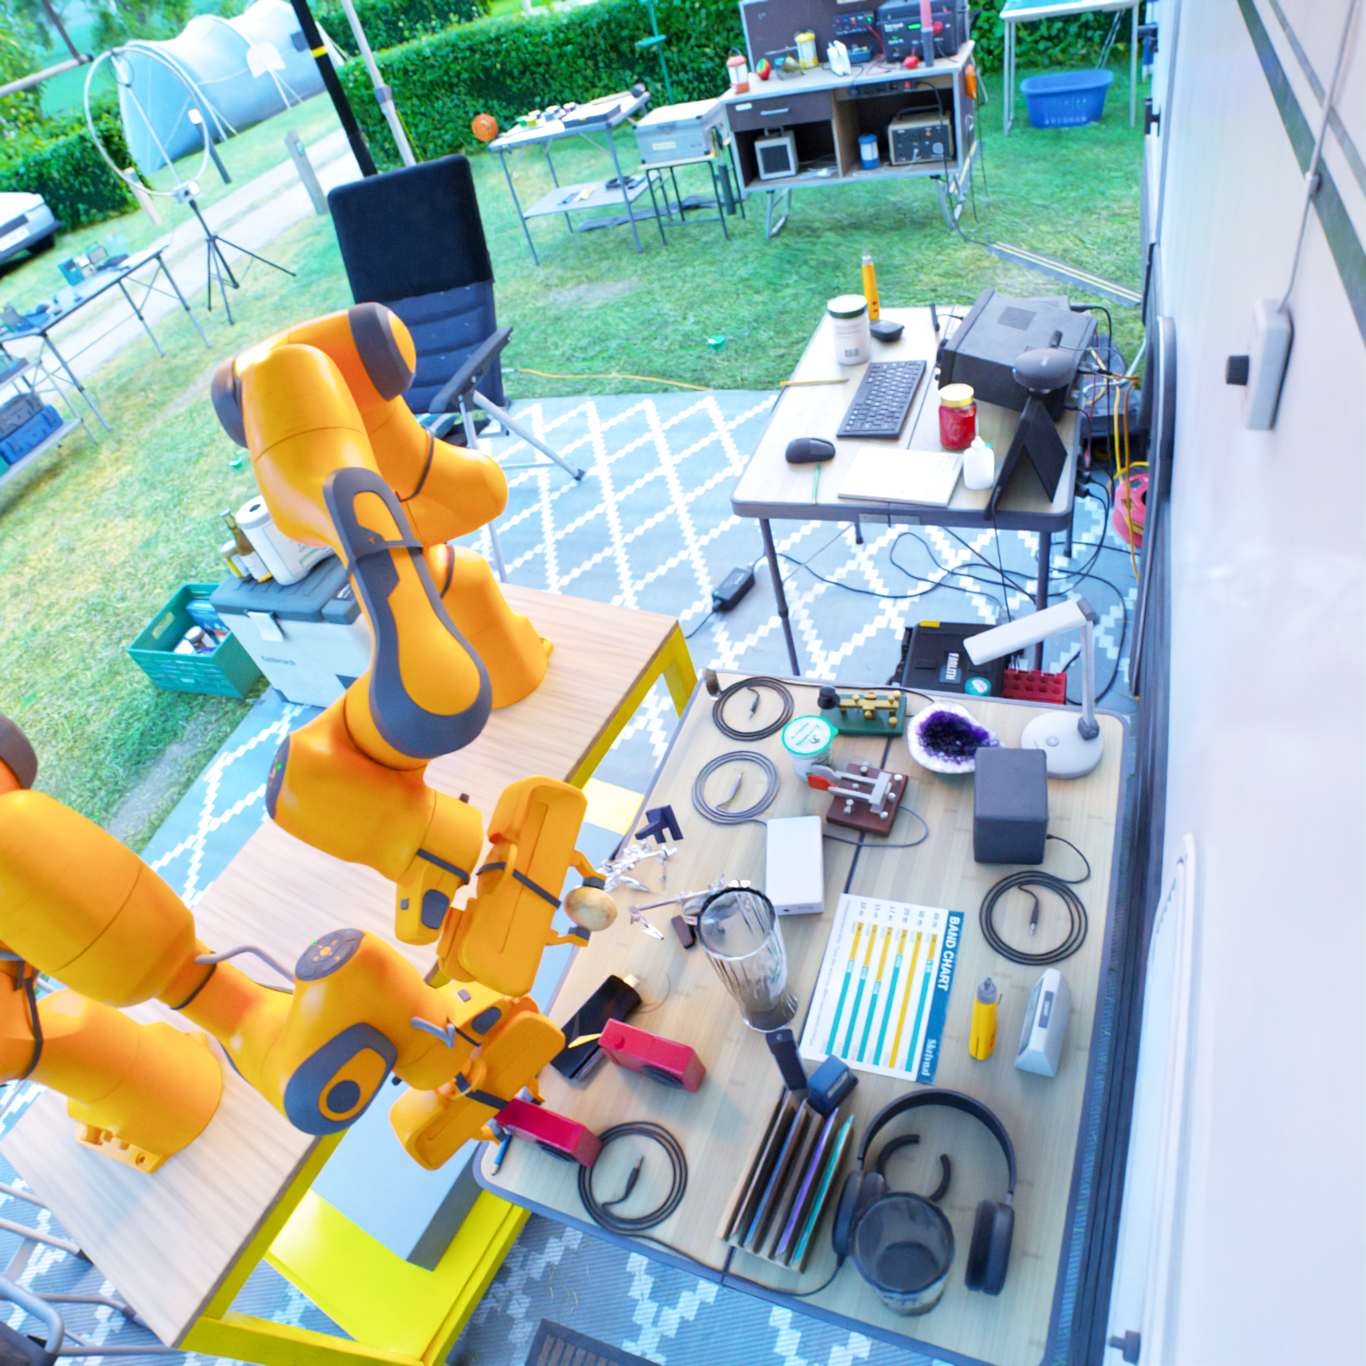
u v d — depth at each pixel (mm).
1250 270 745
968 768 1120
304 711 2690
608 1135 938
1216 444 910
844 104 3922
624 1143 931
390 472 1074
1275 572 573
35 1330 1551
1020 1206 794
